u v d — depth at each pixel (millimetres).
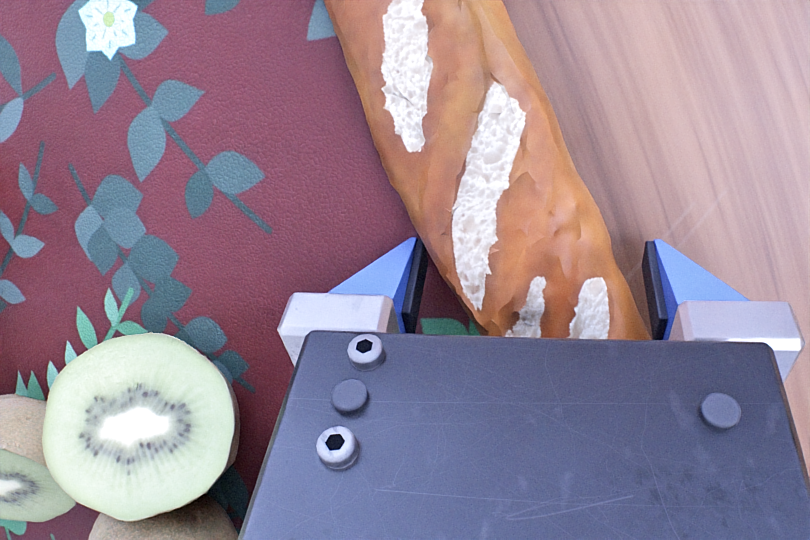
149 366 163
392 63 126
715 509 73
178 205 177
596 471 80
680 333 108
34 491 187
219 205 173
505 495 79
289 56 157
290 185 166
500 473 82
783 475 74
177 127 170
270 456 88
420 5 122
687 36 136
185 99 168
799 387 149
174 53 165
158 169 175
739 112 137
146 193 178
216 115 166
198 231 177
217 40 161
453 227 131
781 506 71
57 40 174
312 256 169
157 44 166
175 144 172
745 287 146
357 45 128
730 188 142
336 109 157
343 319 118
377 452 87
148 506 153
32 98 182
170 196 176
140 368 163
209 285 181
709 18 133
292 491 84
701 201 144
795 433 79
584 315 129
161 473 156
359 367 98
